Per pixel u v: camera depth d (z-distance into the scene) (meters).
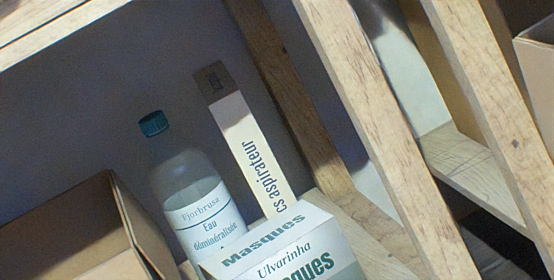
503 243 2.257
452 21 1.626
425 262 1.756
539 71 1.564
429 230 1.727
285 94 2.227
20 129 2.224
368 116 1.685
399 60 2.336
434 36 2.077
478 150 2.132
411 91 2.350
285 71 2.221
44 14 1.584
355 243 2.040
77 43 2.220
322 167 2.261
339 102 2.327
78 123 2.242
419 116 2.360
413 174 1.710
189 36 2.255
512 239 2.254
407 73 2.343
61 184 2.253
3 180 2.233
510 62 1.807
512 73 1.823
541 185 1.684
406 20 2.178
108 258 2.075
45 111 2.228
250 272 1.784
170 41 2.250
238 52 2.277
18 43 1.586
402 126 1.696
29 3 1.579
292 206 1.903
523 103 1.661
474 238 2.320
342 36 1.661
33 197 2.247
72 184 2.257
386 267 1.923
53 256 2.060
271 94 2.246
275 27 2.282
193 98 2.274
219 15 2.260
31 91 2.218
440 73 2.153
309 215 1.847
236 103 1.979
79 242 2.063
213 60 2.270
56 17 1.601
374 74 1.678
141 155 2.272
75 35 2.217
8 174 2.233
